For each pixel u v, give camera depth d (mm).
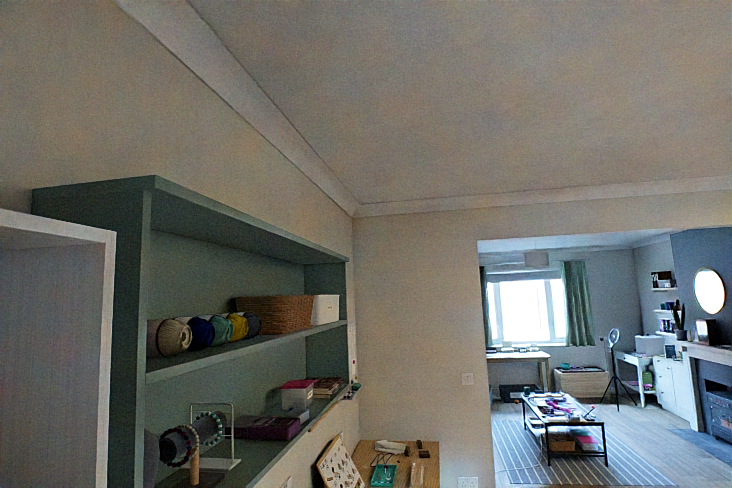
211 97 1247
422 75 1381
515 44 1223
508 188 2936
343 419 2608
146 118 946
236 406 1249
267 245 1279
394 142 1976
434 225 3189
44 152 682
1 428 510
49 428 497
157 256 937
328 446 2235
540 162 2368
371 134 1867
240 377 1288
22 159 642
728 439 4262
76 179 743
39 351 515
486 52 1260
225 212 813
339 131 1819
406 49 1230
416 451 2741
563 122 1811
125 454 556
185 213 787
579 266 7063
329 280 1958
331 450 2118
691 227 2888
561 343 7124
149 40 971
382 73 1359
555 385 6883
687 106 1683
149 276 906
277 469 1543
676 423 5122
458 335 3040
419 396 3029
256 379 1398
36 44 676
